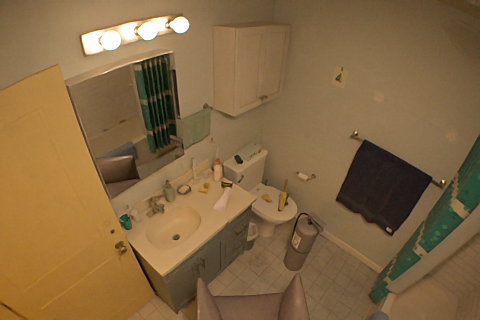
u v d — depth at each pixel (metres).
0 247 0.917
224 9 1.296
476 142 1.061
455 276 1.673
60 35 0.788
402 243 1.998
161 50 1.149
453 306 1.670
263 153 2.350
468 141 1.146
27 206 0.941
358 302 2.193
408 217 1.826
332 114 1.848
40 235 1.067
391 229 1.913
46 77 0.715
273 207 2.365
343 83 1.617
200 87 1.584
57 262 1.231
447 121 1.199
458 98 1.057
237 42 1.300
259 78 1.648
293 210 2.344
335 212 2.422
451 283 1.734
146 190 1.767
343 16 1.279
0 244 0.910
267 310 1.700
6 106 0.661
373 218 1.999
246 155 2.232
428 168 1.485
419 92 1.244
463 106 1.057
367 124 1.678
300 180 2.527
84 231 1.271
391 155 1.597
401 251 1.878
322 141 2.073
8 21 0.583
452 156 1.292
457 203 1.099
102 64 1.025
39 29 0.703
